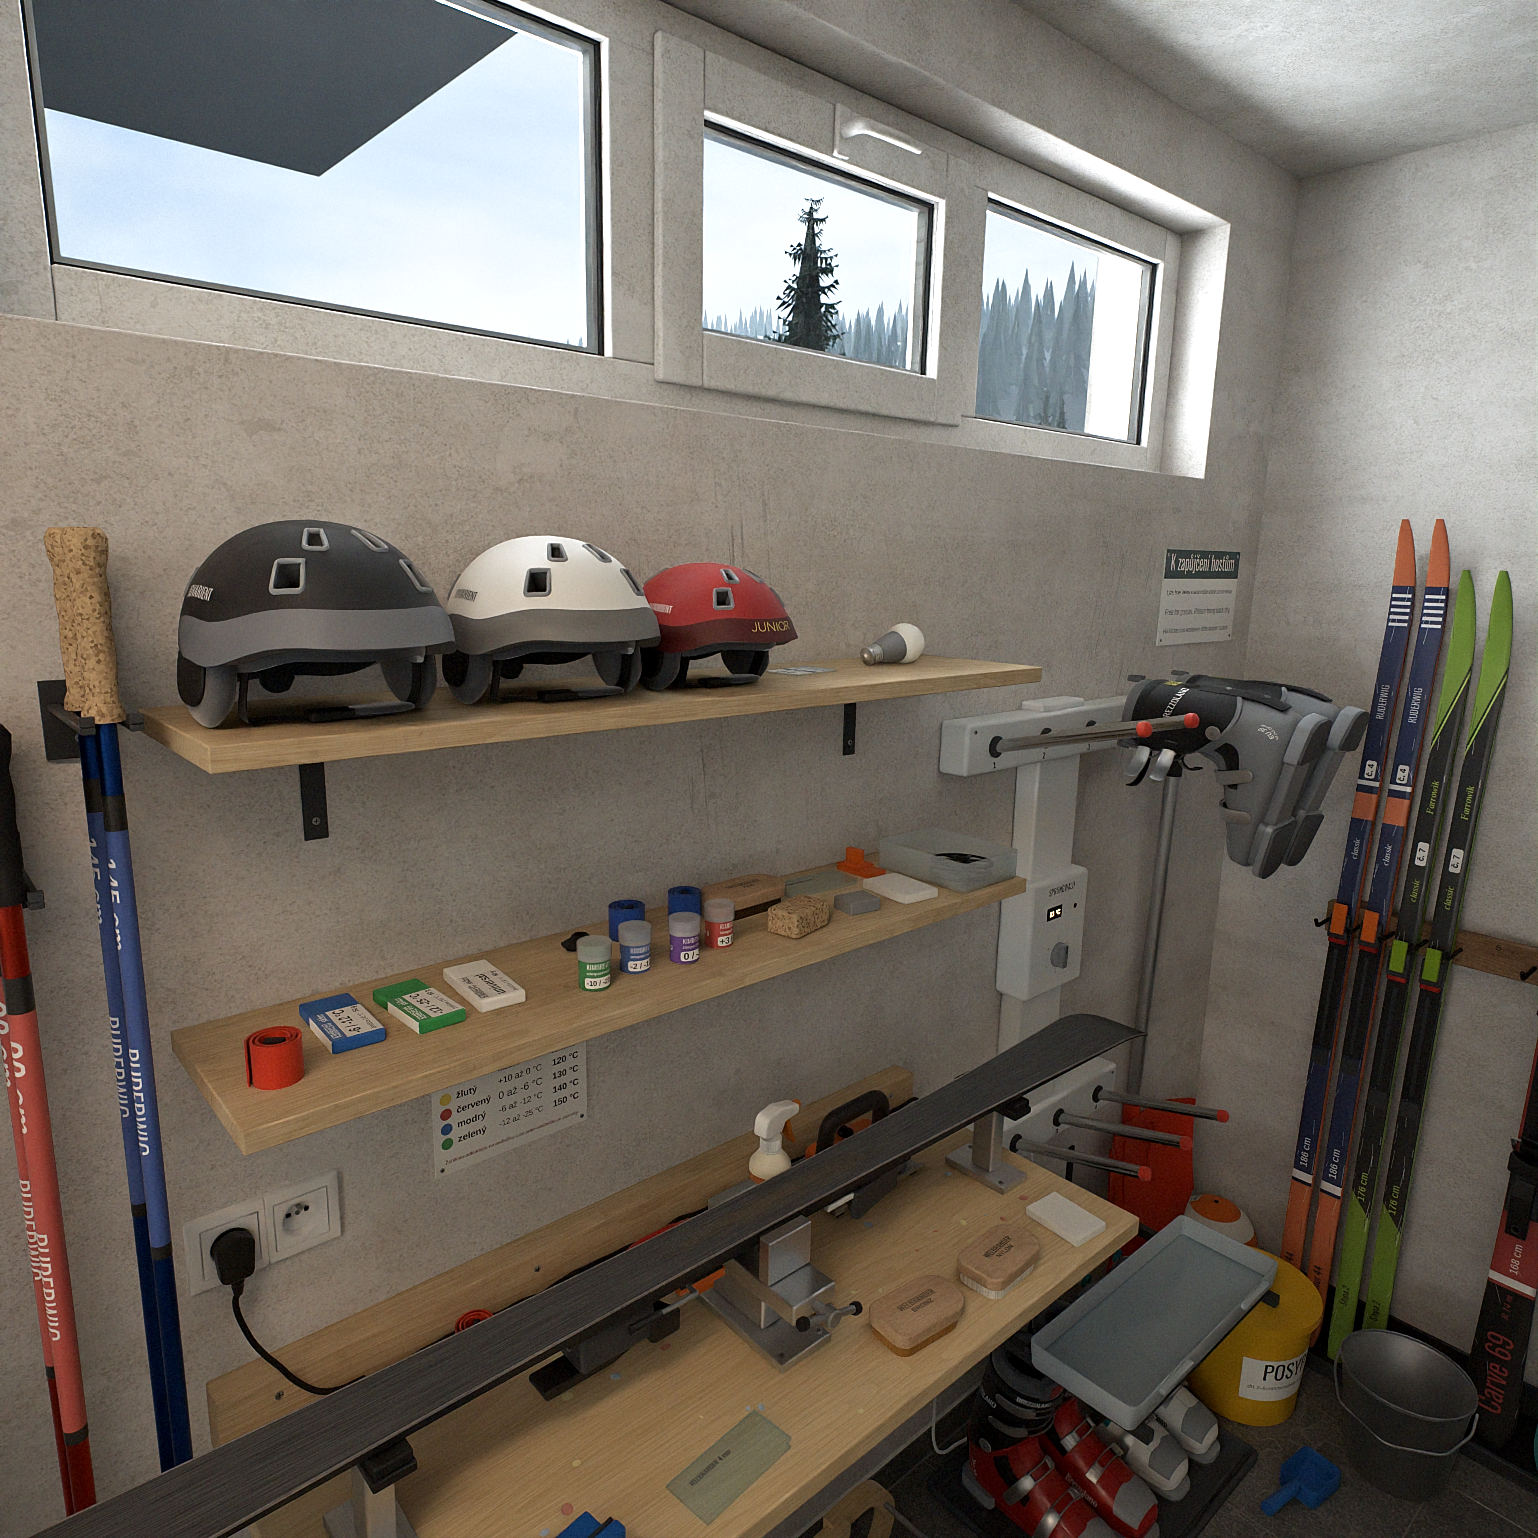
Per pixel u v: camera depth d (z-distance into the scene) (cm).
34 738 90.7
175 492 94.8
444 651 93.0
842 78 150.6
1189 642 227.7
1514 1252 208.8
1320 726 161.9
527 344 125.6
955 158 166.4
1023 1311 130.1
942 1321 123.9
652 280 135.5
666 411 128.4
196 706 85.0
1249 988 257.6
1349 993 240.1
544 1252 131.8
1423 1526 196.2
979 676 140.3
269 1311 113.4
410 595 85.0
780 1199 126.4
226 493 97.5
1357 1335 215.6
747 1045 156.4
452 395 110.3
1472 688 214.8
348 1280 119.0
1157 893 229.8
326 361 101.5
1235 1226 253.6
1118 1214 149.3
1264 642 244.9
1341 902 228.7
